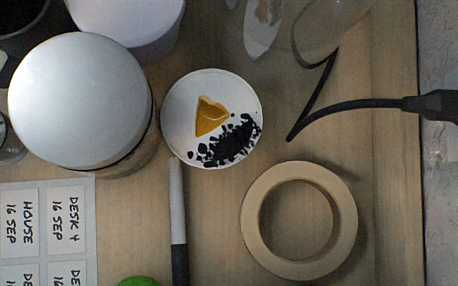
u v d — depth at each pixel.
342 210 0.410
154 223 0.427
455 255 0.321
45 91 0.328
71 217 0.424
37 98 0.327
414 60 0.386
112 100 0.329
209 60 0.454
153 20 0.380
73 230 0.422
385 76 0.416
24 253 0.418
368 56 0.459
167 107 0.383
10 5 0.438
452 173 0.329
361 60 0.458
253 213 0.408
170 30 0.384
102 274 0.418
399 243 0.372
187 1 0.463
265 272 0.423
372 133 0.447
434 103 0.289
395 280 0.377
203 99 0.389
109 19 0.379
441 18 0.353
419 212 0.366
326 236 0.430
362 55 0.459
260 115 0.384
